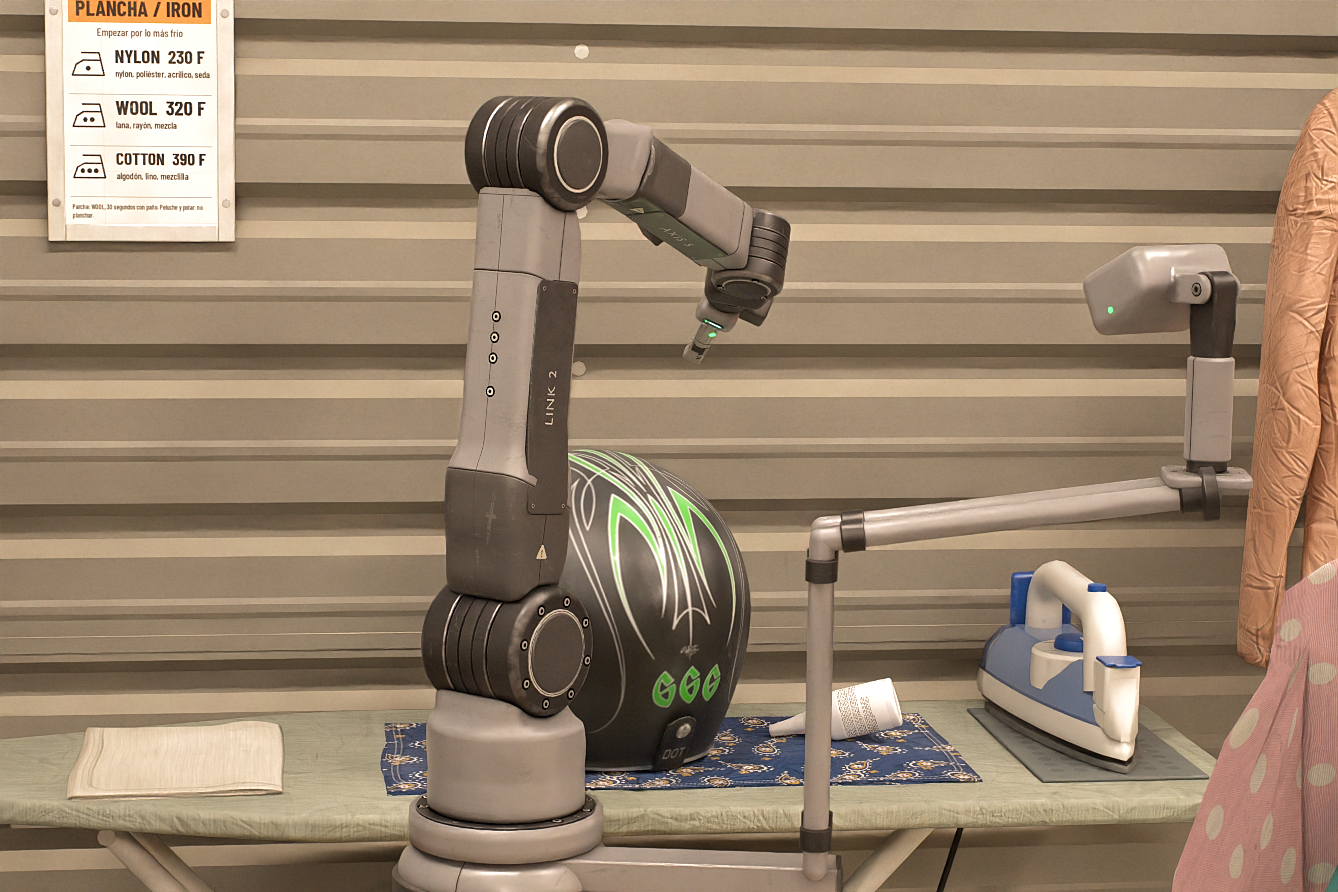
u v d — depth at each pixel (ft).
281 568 8.850
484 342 6.644
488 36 8.762
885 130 8.920
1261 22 9.043
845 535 6.470
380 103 8.691
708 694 7.955
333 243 8.730
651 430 8.952
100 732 8.331
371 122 8.692
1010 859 9.316
